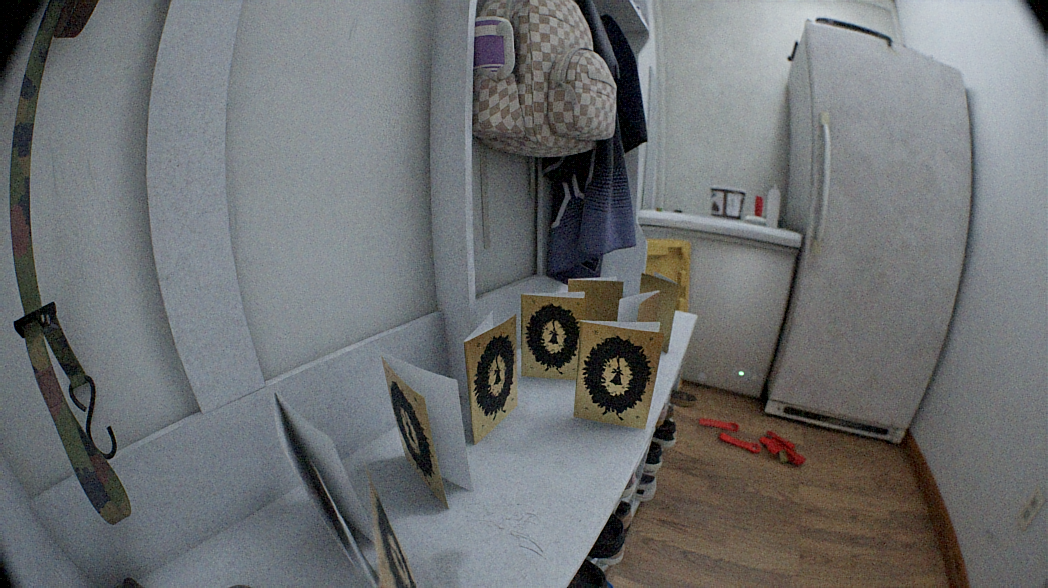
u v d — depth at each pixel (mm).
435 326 562
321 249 382
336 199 383
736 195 1373
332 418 410
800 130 1063
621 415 527
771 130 1372
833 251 932
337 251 404
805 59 787
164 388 215
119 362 162
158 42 102
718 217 1467
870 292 871
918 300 732
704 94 1506
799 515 747
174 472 204
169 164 169
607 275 1181
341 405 422
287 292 351
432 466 354
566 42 457
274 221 316
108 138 101
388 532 213
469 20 368
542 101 471
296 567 248
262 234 306
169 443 203
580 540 332
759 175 1505
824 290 993
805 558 594
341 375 416
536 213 809
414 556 300
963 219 500
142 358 189
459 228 495
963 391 511
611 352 495
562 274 880
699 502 892
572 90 436
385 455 453
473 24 377
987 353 397
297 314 369
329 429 407
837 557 549
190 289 223
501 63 424
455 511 369
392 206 465
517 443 498
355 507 281
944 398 630
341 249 409
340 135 358
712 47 1356
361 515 282
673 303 747
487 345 470
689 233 1372
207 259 236
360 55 333
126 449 154
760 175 1502
